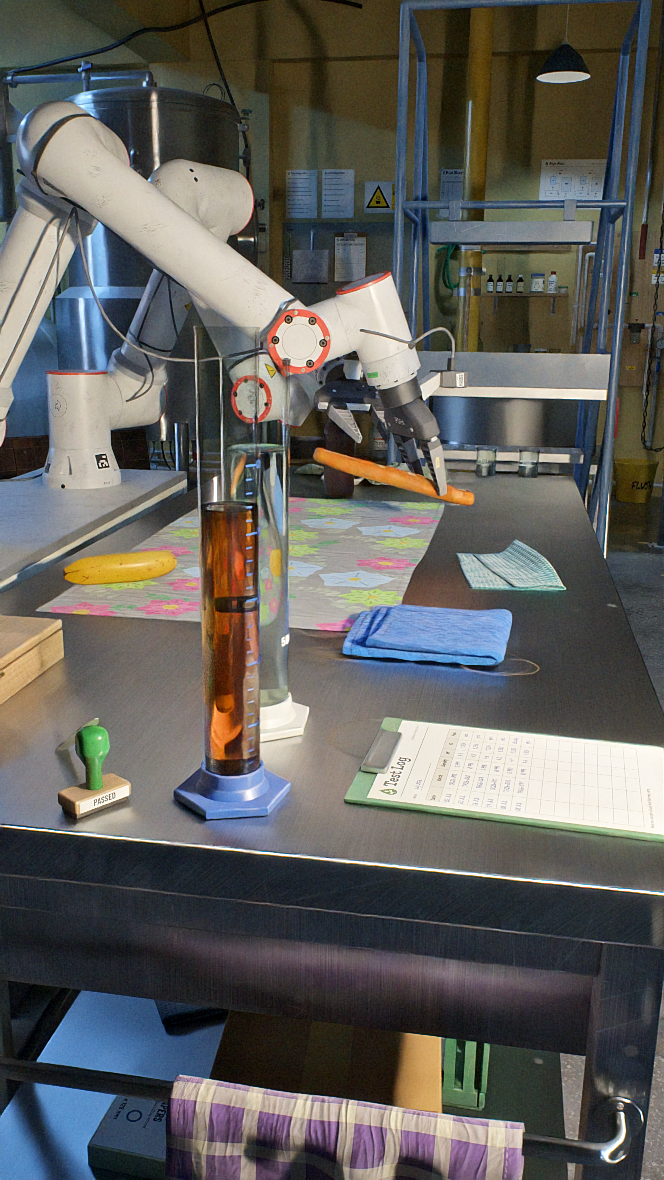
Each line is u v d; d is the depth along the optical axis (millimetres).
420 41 2861
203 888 672
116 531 1607
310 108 6766
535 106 6522
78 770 770
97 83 6968
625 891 619
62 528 1565
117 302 5416
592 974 679
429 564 1418
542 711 896
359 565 1404
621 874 635
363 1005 755
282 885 660
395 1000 749
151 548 1491
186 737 832
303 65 6705
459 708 900
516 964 687
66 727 849
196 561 1414
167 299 1914
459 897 640
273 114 6817
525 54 6423
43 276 1427
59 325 5723
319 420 7293
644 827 687
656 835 677
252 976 766
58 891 739
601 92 6435
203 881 670
